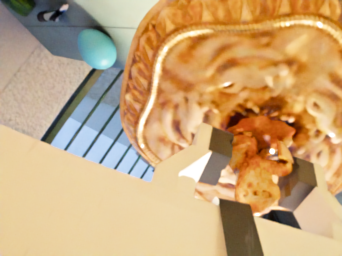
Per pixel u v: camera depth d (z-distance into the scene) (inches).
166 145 5.99
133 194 2.96
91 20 18.66
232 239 2.69
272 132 5.08
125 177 3.14
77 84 38.13
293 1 3.77
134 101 5.67
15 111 32.66
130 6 14.71
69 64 36.35
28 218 2.46
